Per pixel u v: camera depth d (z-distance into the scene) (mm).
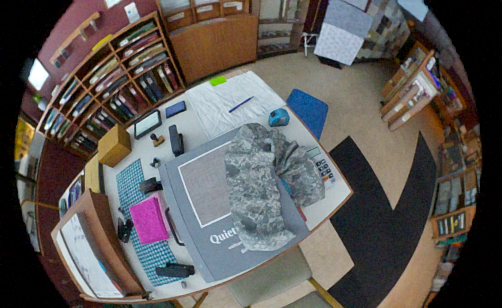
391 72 2559
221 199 361
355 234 964
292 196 404
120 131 425
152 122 503
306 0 1077
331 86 1725
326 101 1584
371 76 2078
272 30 1673
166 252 332
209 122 514
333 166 449
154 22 807
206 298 762
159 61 1035
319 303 306
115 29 557
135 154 463
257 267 328
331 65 1965
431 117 1970
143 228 339
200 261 294
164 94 1496
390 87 1538
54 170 466
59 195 467
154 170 440
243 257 302
